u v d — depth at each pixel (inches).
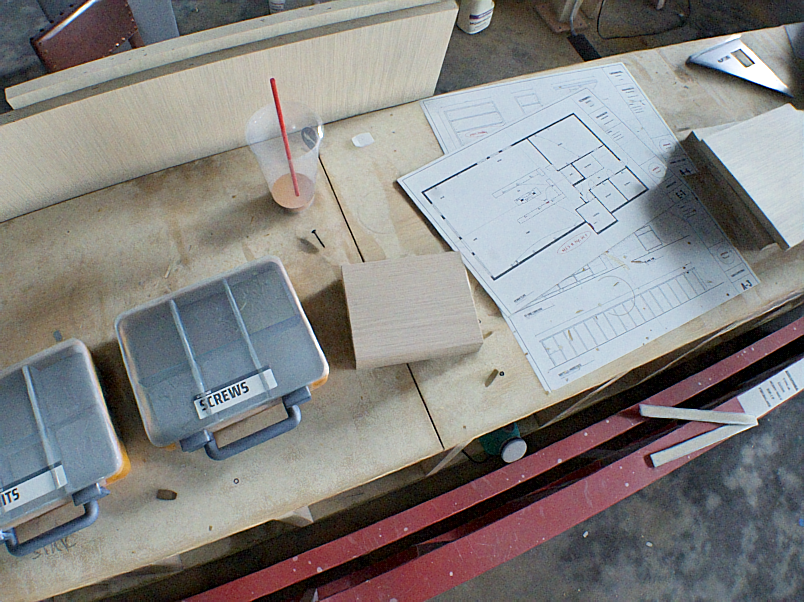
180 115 29.19
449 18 30.09
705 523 62.58
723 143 35.89
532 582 58.75
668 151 36.90
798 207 34.18
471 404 28.50
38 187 29.52
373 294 29.02
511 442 60.26
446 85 88.43
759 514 63.36
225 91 28.87
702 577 59.88
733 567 60.51
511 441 60.39
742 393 50.70
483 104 37.22
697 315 31.72
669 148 37.03
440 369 29.17
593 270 32.41
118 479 25.15
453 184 34.11
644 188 35.26
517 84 38.32
